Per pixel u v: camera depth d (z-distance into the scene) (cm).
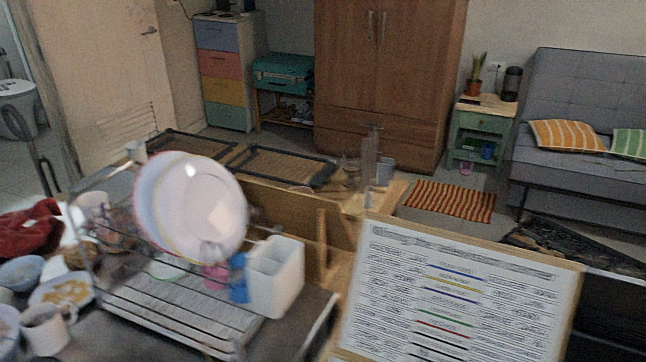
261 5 381.7
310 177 180.5
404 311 96.0
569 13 290.9
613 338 104.5
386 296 97.5
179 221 88.8
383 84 307.9
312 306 115.6
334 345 105.1
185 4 356.1
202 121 405.3
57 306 99.0
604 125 287.3
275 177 169.3
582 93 287.3
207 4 379.4
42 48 253.5
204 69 380.9
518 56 315.8
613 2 278.4
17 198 309.2
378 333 98.0
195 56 379.6
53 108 275.1
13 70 419.6
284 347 104.7
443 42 278.0
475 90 325.2
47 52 255.2
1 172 340.8
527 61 314.9
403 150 325.6
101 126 298.2
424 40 282.3
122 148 315.8
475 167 342.9
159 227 86.9
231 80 374.3
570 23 293.3
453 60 303.8
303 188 161.0
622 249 258.2
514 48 314.5
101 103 291.6
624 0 275.7
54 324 100.8
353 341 100.0
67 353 103.6
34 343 100.2
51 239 140.3
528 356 86.9
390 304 97.1
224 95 385.1
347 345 100.5
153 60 315.7
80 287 121.3
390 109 314.6
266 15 384.2
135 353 103.5
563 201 265.2
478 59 328.1
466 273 91.5
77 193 100.8
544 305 86.1
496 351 89.1
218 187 98.9
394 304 96.8
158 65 320.3
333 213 116.0
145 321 109.3
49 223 139.2
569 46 299.7
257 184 118.3
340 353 99.7
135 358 102.3
